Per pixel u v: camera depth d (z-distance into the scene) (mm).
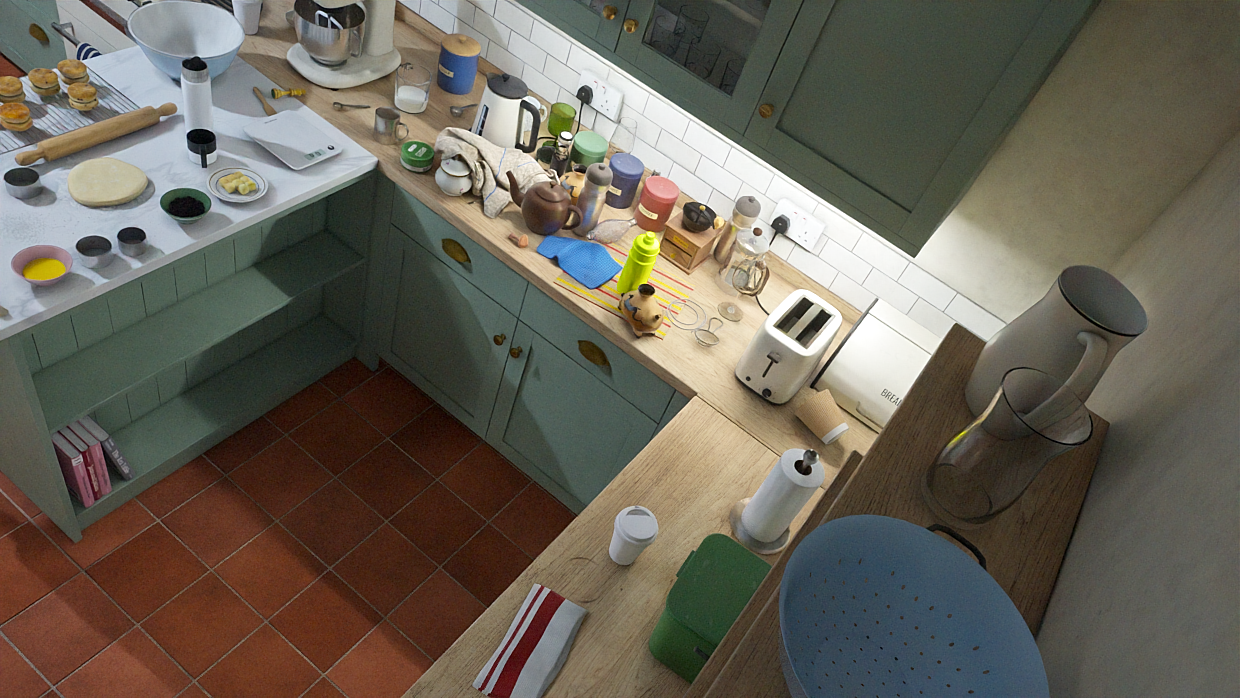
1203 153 1896
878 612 863
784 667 745
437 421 3077
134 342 2342
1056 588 993
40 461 2218
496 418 2846
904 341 2321
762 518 1922
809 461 1806
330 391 3039
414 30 2992
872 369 2289
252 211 2220
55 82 2252
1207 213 1571
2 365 1976
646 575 1845
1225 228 1385
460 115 2726
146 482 2599
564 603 1744
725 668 815
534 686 1618
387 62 2760
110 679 2261
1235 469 785
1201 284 1294
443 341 2813
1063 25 1632
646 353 2280
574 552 1833
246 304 2530
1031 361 1054
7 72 3625
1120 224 2061
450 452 3007
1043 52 1673
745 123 2108
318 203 2715
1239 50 1772
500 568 2774
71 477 2339
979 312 2359
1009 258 2251
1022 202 2163
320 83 2620
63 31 3044
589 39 2245
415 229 2592
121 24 2802
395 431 3003
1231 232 1337
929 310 2440
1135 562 846
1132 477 1011
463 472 2969
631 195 2631
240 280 2582
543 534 2898
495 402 2814
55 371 2221
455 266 2573
